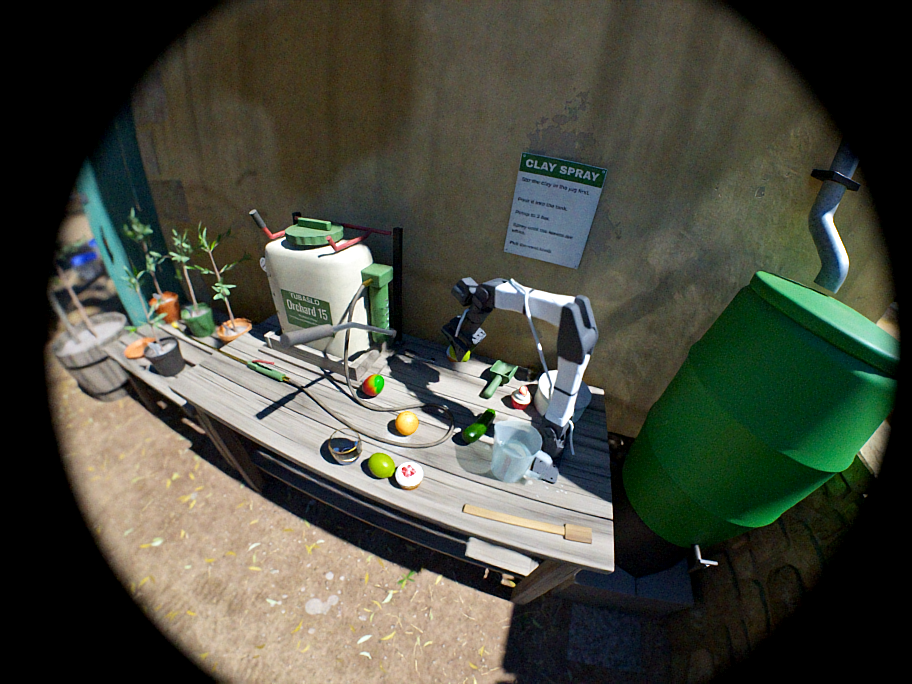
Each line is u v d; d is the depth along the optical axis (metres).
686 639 0.807
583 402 0.885
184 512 1.049
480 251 0.946
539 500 0.697
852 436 0.383
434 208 0.909
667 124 0.607
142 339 1.189
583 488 0.733
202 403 0.764
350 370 0.917
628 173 0.701
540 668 0.824
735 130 0.557
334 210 1.007
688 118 0.583
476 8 0.573
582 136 0.686
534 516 0.659
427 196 0.894
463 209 0.887
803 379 0.422
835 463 0.414
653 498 0.758
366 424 0.819
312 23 0.662
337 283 0.786
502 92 0.678
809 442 0.425
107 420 1.284
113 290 2.420
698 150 0.613
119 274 1.379
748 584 0.683
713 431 0.582
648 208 0.731
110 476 1.050
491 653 0.860
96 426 1.230
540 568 0.816
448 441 0.813
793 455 0.444
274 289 0.863
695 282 0.792
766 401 0.480
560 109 0.665
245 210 1.116
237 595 0.858
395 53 0.678
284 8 0.644
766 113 0.509
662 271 0.809
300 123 0.853
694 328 0.866
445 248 0.975
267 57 0.744
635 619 0.966
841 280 0.467
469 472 0.740
